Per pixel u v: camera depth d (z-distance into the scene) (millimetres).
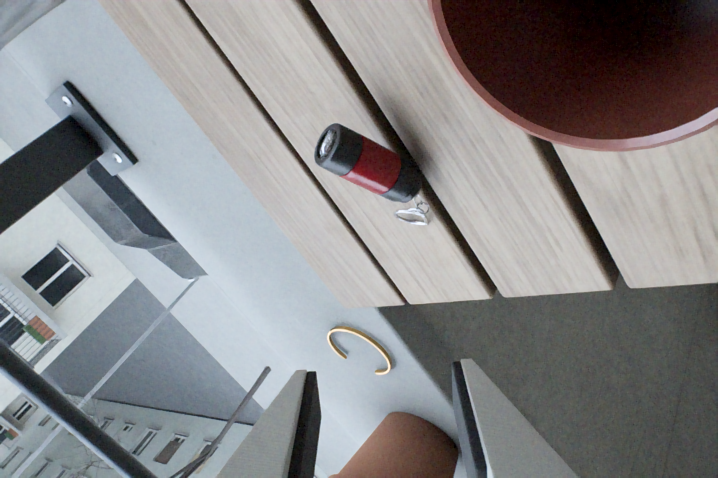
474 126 278
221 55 331
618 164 255
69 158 490
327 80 303
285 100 328
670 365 901
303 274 495
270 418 111
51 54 459
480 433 103
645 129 144
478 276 350
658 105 149
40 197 471
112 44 413
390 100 292
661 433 846
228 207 482
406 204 337
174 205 524
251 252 513
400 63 275
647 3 194
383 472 521
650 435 821
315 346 575
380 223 359
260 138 361
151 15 335
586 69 171
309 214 389
